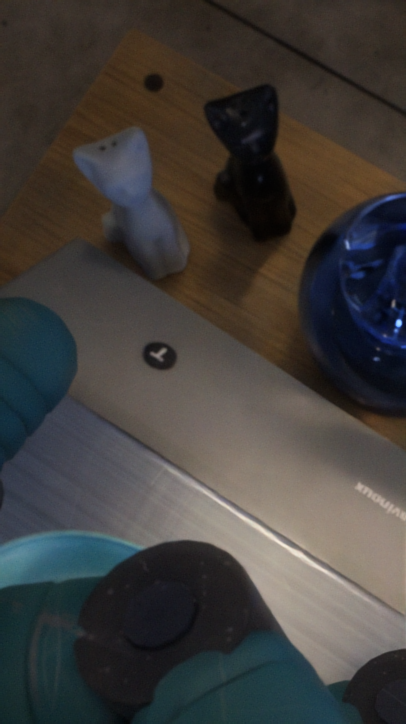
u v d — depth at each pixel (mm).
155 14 1471
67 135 567
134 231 511
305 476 485
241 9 1485
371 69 1492
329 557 465
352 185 579
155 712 78
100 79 573
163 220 513
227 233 568
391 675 117
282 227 560
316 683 80
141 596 84
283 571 442
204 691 77
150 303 511
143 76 576
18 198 560
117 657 81
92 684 80
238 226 570
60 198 562
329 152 580
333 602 443
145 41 579
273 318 565
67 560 424
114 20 1464
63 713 83
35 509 436
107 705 83
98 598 86
